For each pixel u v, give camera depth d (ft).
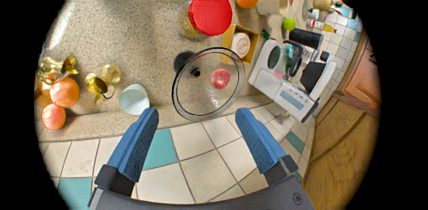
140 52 0.636
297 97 0.867
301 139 1.106
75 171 0.237
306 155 0.841
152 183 0.453
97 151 0.448
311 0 0.896
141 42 0.593
